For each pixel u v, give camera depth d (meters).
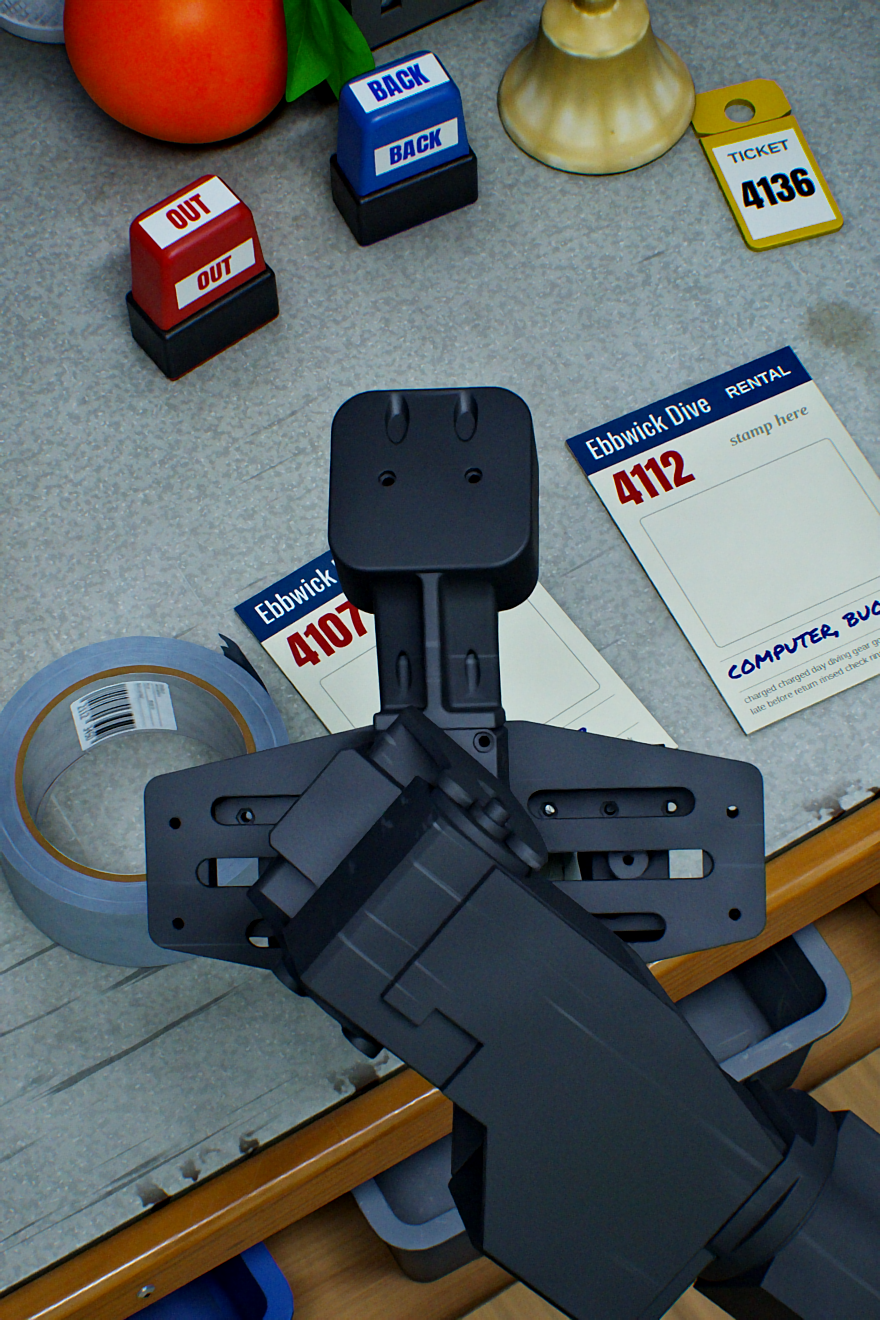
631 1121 0.619
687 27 1.267
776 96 1.243
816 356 1.182
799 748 1.098
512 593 0.694
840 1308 0.639
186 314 1.154
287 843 0.656
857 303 1.194
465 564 0.679
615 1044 0.614
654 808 0.731
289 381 1.181
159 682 1.072
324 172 1.232
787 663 1.112
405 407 0.698
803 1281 0.636
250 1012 1.051
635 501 1.148
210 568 1.140
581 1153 0.619
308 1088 1.037
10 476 1.163
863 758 1.095
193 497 1.156
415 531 0.684
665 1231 0.627
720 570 1.132
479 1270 1.438
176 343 1.162
